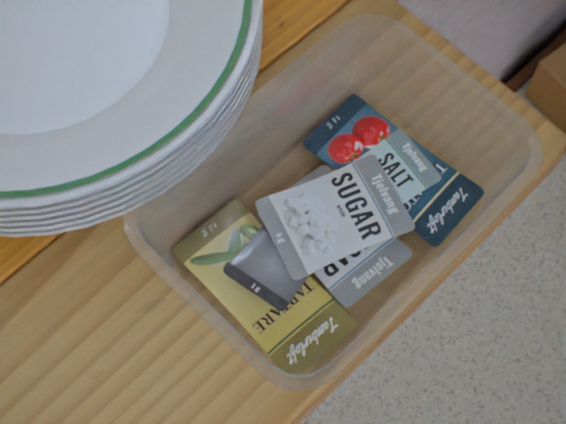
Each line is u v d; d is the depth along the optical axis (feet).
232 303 1.375
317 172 1.483
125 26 1.495
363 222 1.408
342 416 2.894
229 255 1.404
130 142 1.352
